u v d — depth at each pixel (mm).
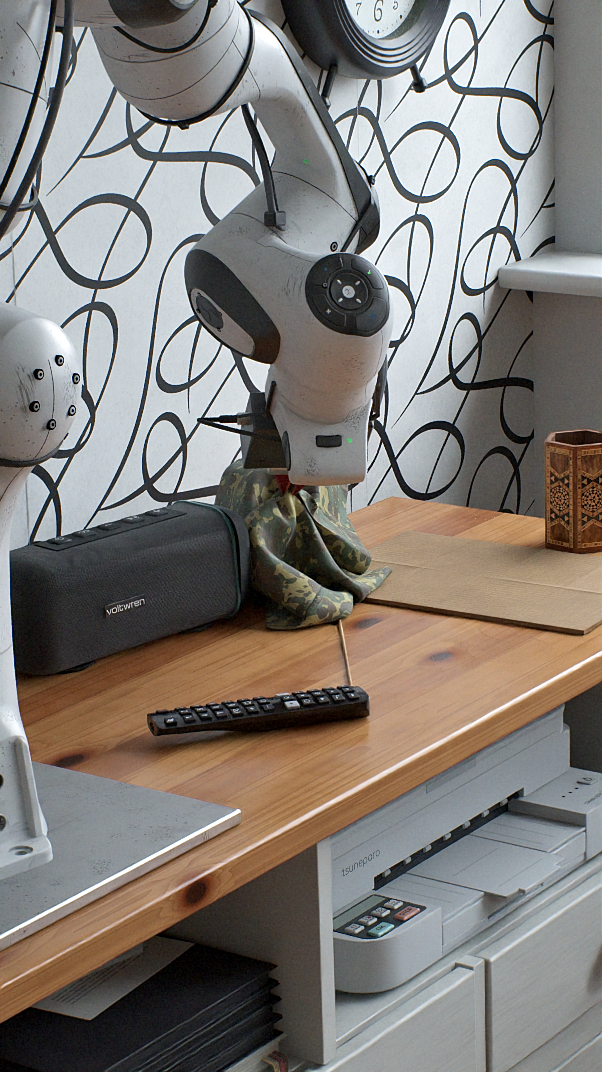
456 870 2369
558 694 2284
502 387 3076
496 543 2655
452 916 2288
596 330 3067
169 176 2536
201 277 2216
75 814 1983
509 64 2998
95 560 2320
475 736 2181
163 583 2370
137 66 2045
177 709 2165
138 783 2072
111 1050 1970
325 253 2240
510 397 3093
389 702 2232
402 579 2548
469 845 2423
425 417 2952
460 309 2982
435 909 2261
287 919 2097
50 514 2460
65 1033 1999
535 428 3144
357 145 2780
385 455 2897
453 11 2893
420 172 2882
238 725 2155
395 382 2895
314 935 2085
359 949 2207
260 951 2121
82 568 2308
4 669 1897
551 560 2593
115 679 2309
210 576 2409
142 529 2376
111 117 2457
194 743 2153
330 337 2165
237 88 2091
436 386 2962
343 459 2276
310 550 2486
